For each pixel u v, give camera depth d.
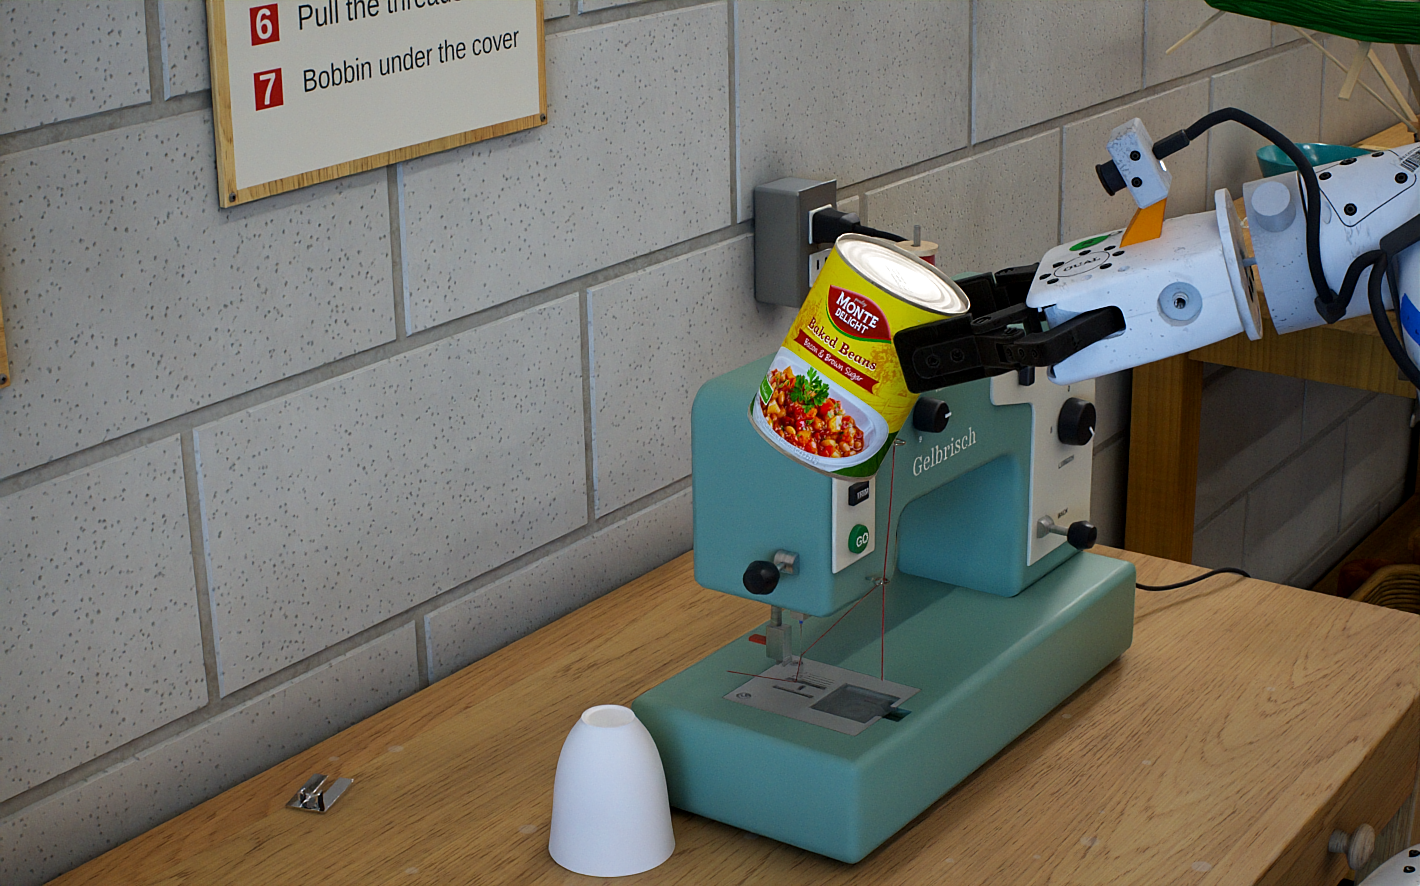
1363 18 1.940
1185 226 1.039
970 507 1.543
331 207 1.454
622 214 1.716
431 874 1.343
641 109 1.712
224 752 1.461
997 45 2.164
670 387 1.811
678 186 1.770
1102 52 2.362
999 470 1.518
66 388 1.297
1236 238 1.031
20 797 1.323
